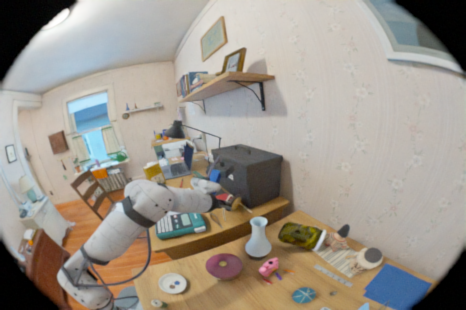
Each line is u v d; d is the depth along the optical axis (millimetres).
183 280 285
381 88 219
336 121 381
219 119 1078
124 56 1208
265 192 625
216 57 805
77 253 116
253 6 336
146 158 2334
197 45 980
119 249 163
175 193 309
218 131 1163
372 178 324
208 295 244
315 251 365
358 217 378
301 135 520
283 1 224
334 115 379
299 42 334
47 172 1331
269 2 266
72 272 81
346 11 117
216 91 796
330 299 169
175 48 1429
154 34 905
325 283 233
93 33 407
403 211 230
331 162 443
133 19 489
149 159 2366
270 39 417
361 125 315
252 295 241
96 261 126
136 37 844
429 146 152
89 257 118
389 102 218
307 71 382
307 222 510
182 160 1349
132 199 224
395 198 258
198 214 550
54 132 1282
